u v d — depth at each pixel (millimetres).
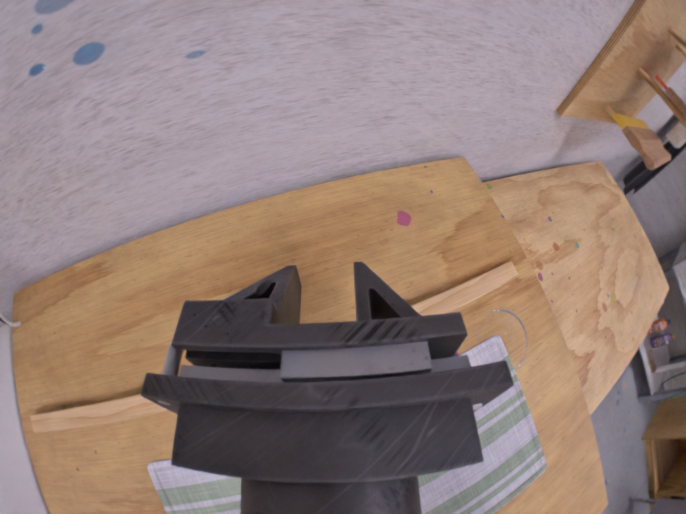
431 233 382
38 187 175
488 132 440
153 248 316
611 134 640
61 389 216
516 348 331
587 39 250
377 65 253
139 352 263
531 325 348
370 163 416
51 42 84
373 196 393
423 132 388
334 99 280
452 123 387
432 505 236
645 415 1205
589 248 582
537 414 295
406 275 351
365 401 61
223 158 294
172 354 73
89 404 221
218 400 61
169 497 198
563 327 477
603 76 319
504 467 260
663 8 135
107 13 98
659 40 212
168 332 280
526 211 585
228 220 347
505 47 261
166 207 318
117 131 192
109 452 204
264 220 354
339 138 342
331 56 226
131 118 189
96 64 127
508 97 360
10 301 264
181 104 207
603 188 720
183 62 171
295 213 365
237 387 63
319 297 325
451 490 245
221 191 342
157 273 304
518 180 624
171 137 233
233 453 55
